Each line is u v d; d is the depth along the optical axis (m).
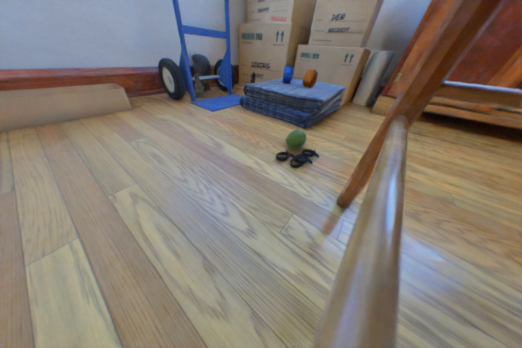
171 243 0.255
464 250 0.279
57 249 0.237
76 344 0.165
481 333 0.193
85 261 0.226
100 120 0.612
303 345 0.175
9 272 0.210
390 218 0.066
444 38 0.152
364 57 0.949
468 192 0.409
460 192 0.407
